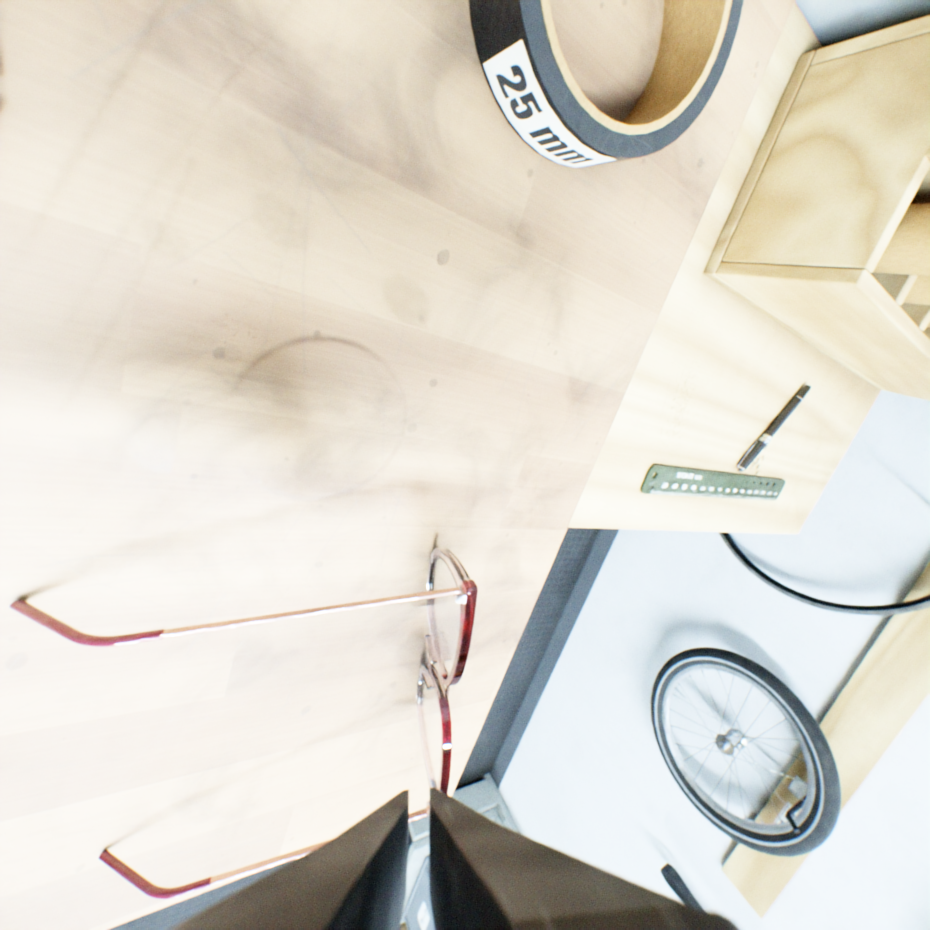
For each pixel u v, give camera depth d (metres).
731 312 0.440
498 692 1.931
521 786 1.991
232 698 0.183
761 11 0.180
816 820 1.060
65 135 0.101
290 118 0.120
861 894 1.060
